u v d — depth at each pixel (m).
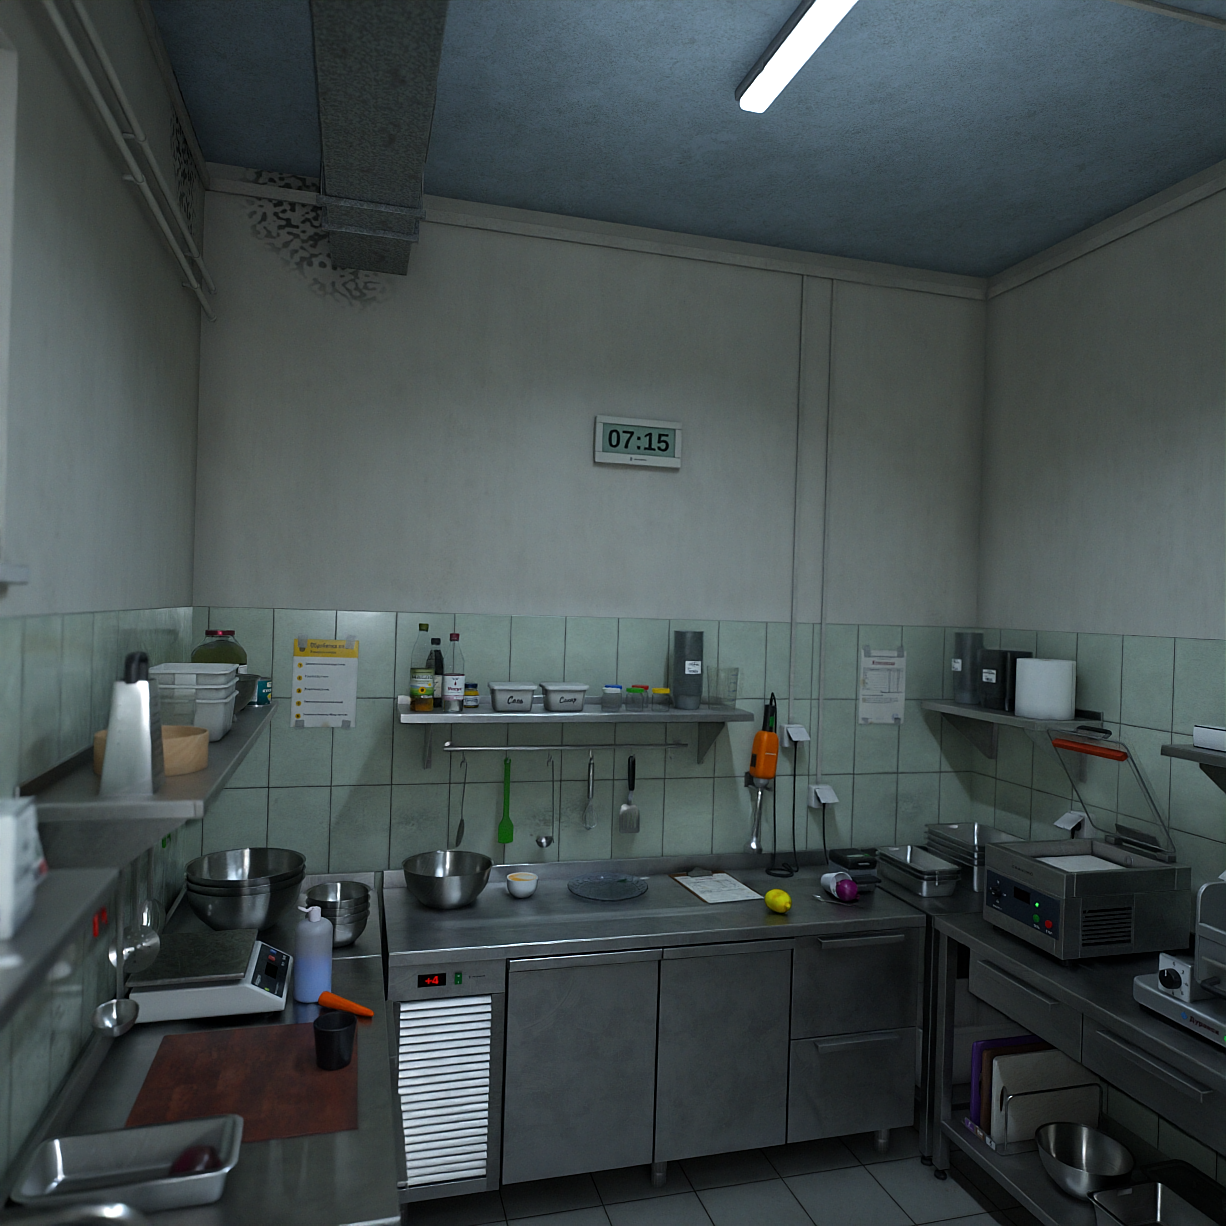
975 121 2.565
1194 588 2.786
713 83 2.419
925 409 3.685
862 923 2.942
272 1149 1.624
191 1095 1.783
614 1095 2.745
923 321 3.677
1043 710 3.102
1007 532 3.596
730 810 3.474
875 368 3.621
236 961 2.165
